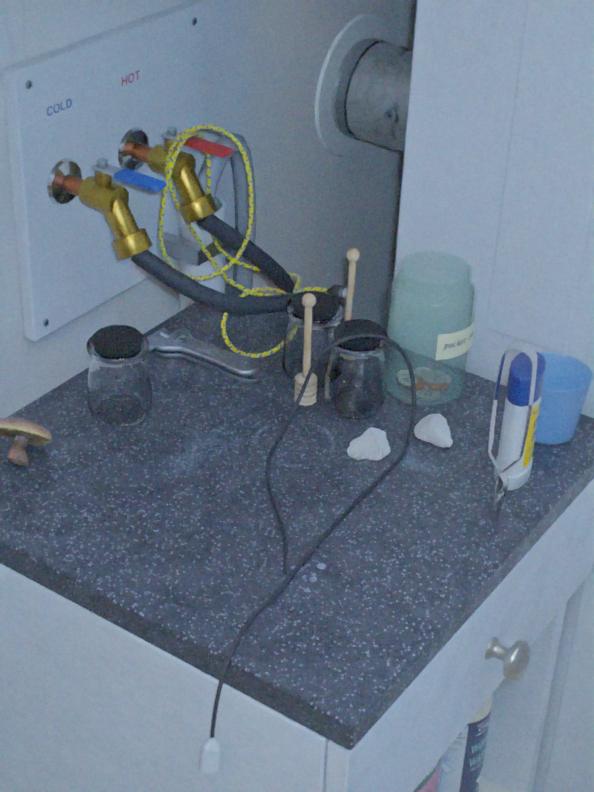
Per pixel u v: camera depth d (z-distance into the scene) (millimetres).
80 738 1150
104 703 1106
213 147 1247
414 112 1257
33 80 1169
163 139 1345
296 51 1518
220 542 1097
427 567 1080
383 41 1633
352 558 1086
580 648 1421
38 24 1174
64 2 1191
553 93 1169
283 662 986
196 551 1087
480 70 1200
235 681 992
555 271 1243
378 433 1204
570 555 1265
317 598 1045
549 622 1282
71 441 1207
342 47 1584
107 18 1244
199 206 1279
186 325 1385
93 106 1243
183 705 1043
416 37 1223
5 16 1140
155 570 1066
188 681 1026
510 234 1253
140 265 1228
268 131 1525
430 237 1307
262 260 1348
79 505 1131
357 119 1597
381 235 1837
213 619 1021
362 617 1029
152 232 1381
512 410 1130
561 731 1488
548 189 1211
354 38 1599
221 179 1480
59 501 1134
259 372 1305
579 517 1247
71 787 1194
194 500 1142
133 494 1146
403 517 1133
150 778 1114
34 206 1223
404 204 1308
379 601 1045
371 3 1615
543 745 1515
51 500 1135
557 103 1170
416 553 1094
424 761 1106
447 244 1299
